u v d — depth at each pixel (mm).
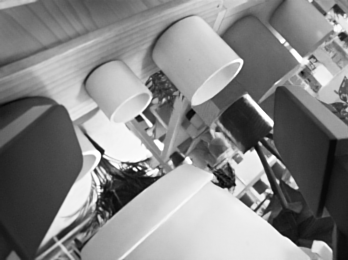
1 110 309
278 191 1074
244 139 1126
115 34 382
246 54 804
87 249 132
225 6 698
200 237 137
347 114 233
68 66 357
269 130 1132
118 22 383
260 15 912
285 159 80
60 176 62
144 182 2206
